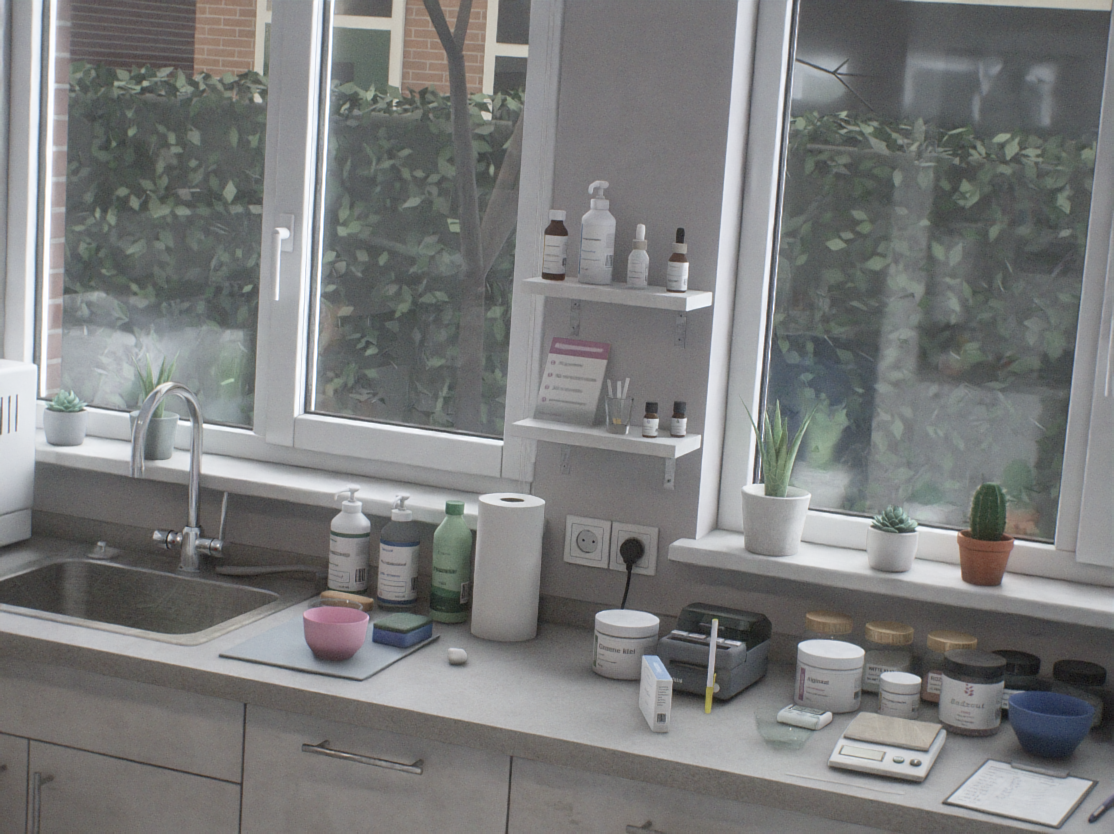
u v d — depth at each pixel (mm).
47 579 3742
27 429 3821
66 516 3935
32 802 3370
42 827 3368
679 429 3395
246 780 3207
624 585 3534
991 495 3266
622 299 3331
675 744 2957
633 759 2909
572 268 3498
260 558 3781
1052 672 3273
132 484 3890
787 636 3416
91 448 3914
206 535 3841
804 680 3166
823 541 3499
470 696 3120
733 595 3461
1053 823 2724
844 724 3106
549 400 3471
